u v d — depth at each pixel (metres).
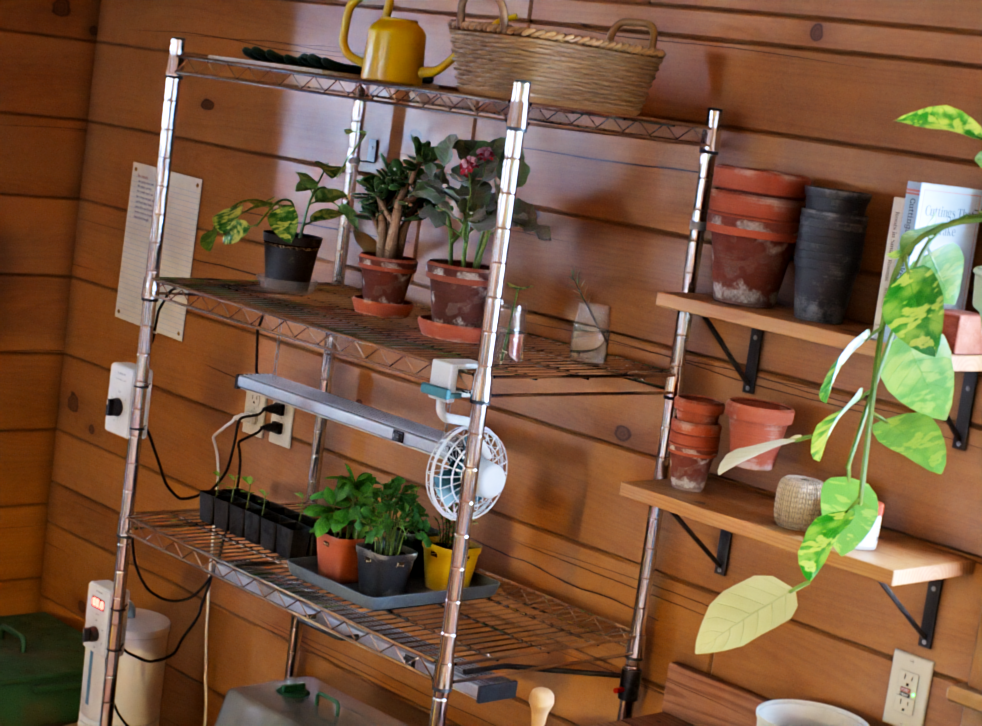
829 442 2.933
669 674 3.135
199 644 4.151
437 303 3.116
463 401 3.533
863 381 2.887
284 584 3.162
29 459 4.545
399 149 3.659
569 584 3.336
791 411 2.859
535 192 3.393
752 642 3.044
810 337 2.723
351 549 3.182
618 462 3.253
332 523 3.148
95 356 4.450
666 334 3.173
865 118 2.881
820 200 2.764
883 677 2.863
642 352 3.210
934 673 2.802
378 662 3.711
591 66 2.890
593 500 3.295
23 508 4.560
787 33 2.986
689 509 2.862
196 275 4.150
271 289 3.482
